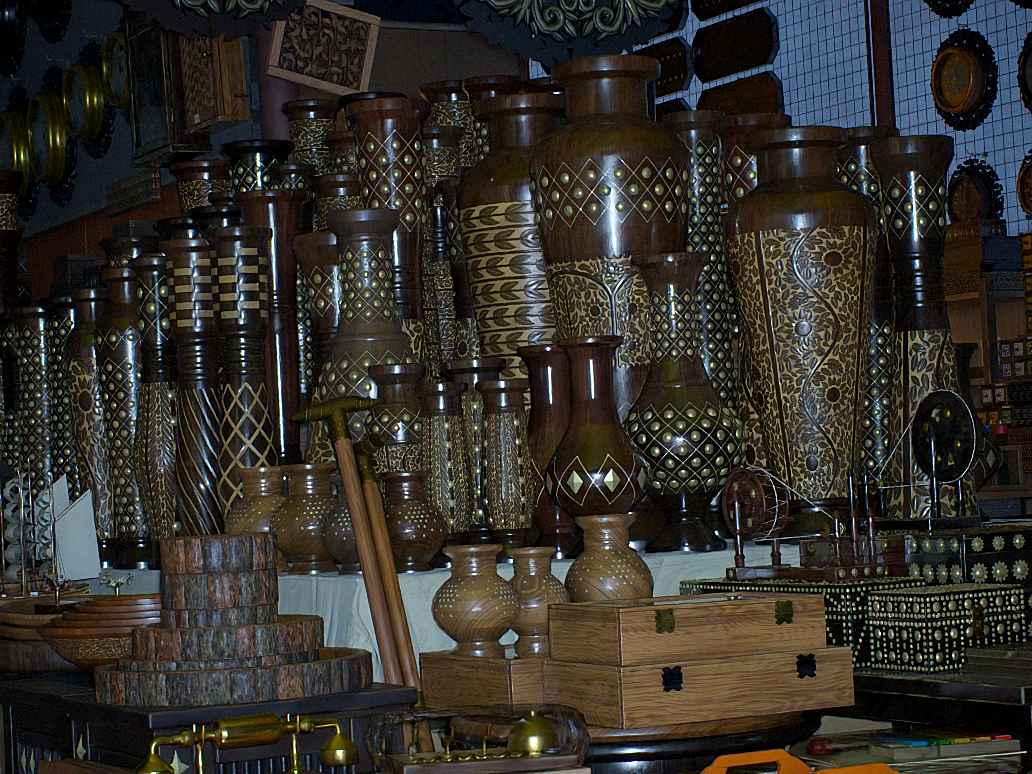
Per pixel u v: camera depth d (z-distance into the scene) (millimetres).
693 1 9682
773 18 9204
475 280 4259
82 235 6276
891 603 3169
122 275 4324
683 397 3724
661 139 3935
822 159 3856
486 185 4210
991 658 3051
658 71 4014
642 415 3732
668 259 3736
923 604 3111
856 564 3317
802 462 3823
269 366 4225
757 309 3835
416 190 4174
